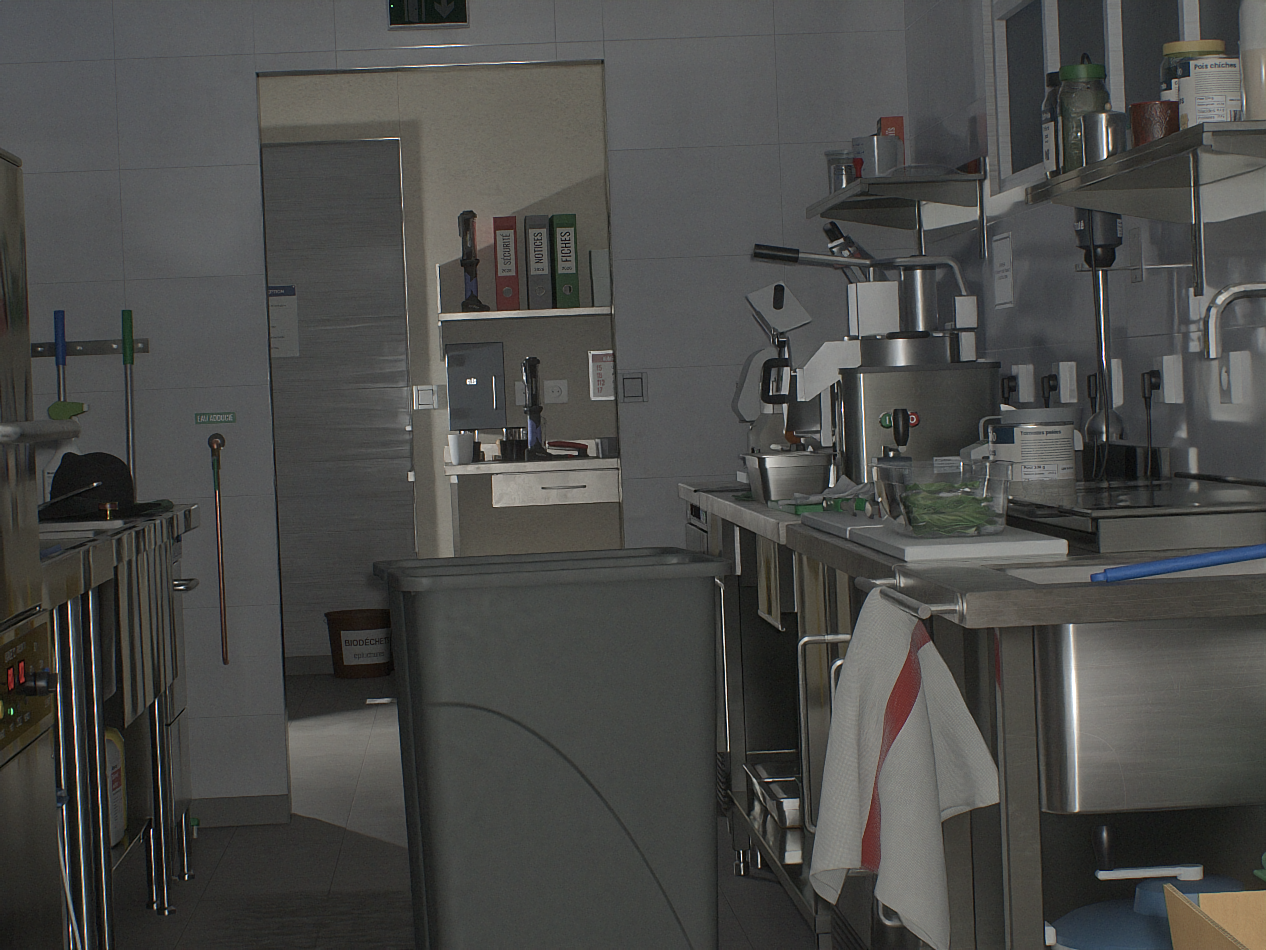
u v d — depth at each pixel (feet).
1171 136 14.522
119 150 28.872
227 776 29.050
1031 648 11.921
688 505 27.029
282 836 28.207
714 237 29.187
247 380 28.981
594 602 16.087
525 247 36.636
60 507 24.663
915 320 21.615
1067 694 12.149
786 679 25.029
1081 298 21.551
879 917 13.981
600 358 36.999
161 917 23.948
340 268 45.005
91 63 28.841
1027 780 11.931
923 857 12.700
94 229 28.875
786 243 29.225
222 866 26.502
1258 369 16.855
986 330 25.478
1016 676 11.920
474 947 16.087
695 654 16.200
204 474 28.978
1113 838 12.851
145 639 21.696
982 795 13.048
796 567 18.285
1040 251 22.980
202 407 28.964
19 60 28.804
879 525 16.143
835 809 12.767
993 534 14.726
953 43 26.481
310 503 45.054
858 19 29.216
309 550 45.068
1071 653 12.142
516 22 29.045
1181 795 12.175
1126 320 20.132
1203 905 6.583
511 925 16.103
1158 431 19.348
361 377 45.055
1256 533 14.003
